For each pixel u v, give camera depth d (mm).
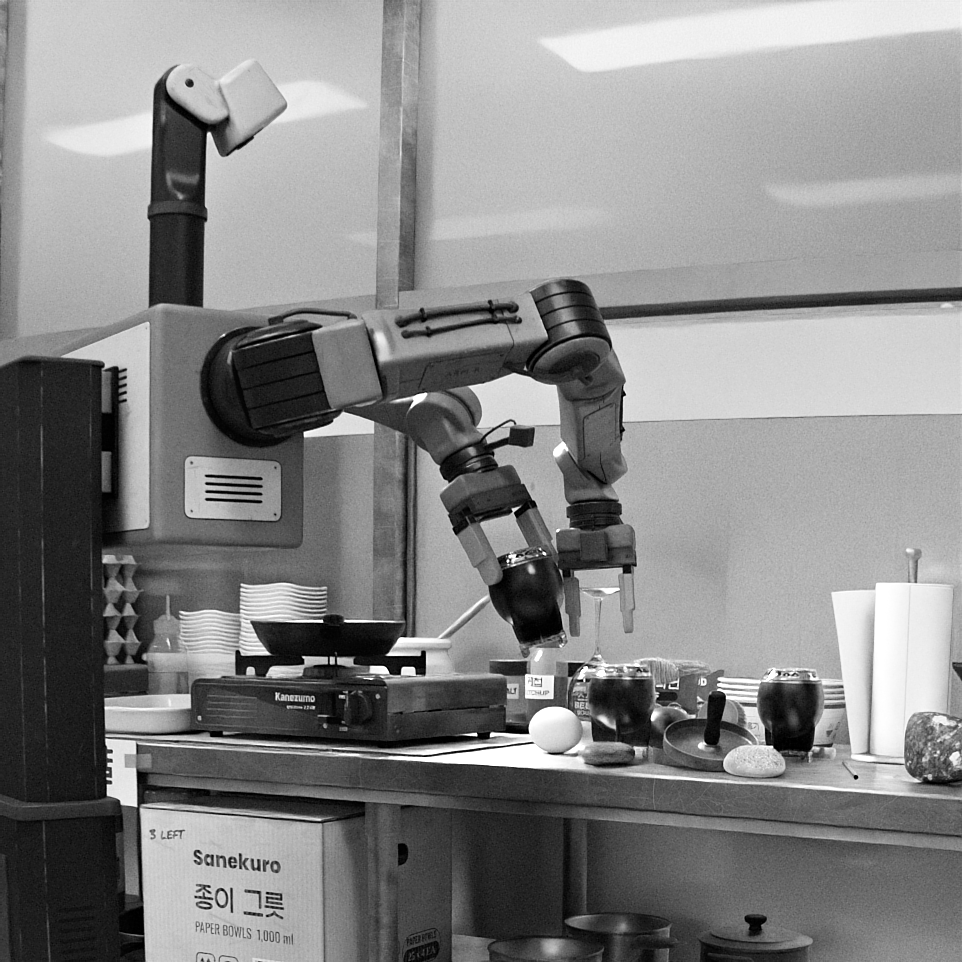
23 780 1618
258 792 2207
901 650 2139
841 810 1836
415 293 2687
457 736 2396
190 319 1554
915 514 5808
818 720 2131
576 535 1974
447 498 1903
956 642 5821
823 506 5952
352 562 6891
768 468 6020
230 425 1588
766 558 6083
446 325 1562
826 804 1843
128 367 1595
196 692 2291
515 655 2925
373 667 2589
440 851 2424
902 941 5280
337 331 1508
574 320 1608
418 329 1548
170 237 1664
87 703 1625
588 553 1955
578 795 1979
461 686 2274
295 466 1655
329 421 1558
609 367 1712
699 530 6181
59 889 1625
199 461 1586
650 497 6246
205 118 1649
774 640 5550
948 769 1865
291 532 1665
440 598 6729
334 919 2196
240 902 2233
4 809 1624
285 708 2215
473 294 2640
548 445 6399
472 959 2615
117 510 1647
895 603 2133
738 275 2438
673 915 3020
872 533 5889
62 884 1626
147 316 1551
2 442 1590
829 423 5889
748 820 1899
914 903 5425
